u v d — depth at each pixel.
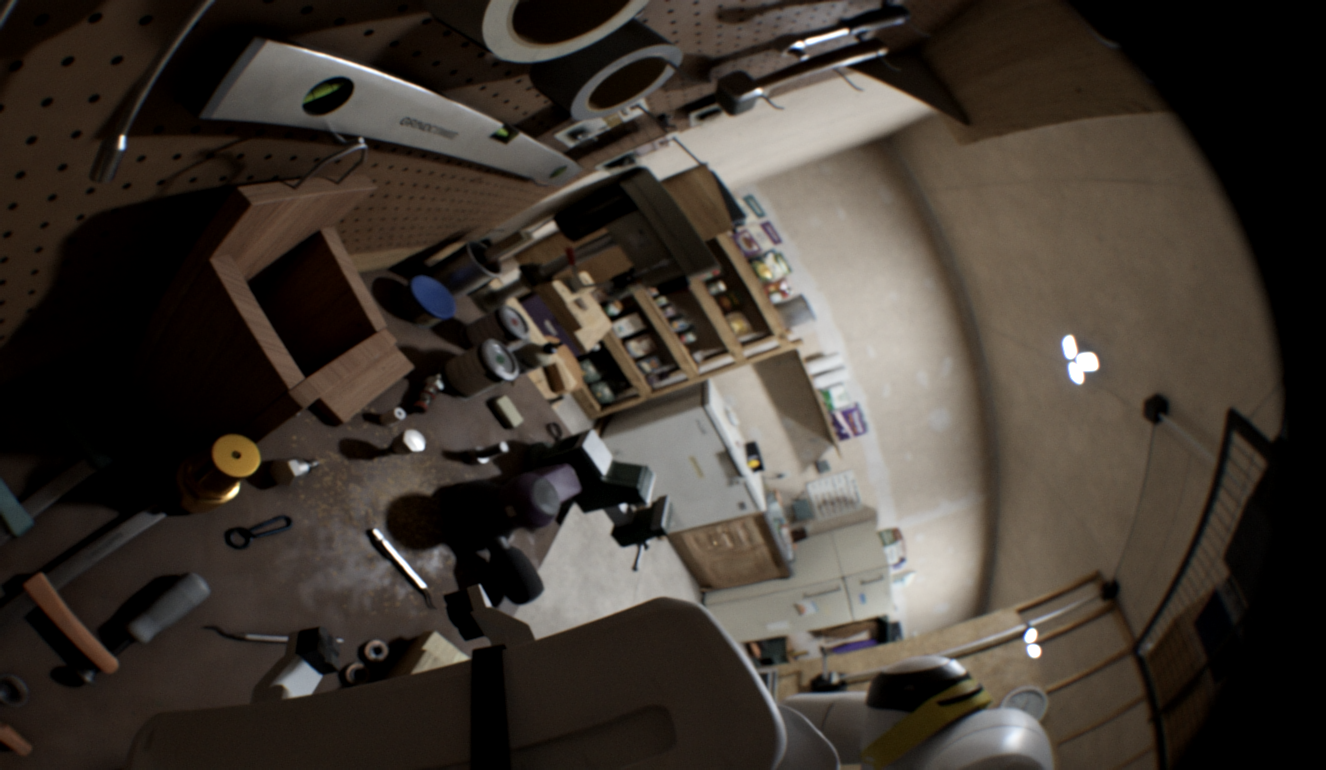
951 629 1.798
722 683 0.091
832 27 0.196
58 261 0.170
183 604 0.295
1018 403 2.102
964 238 1.846
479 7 0.104
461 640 0.556
